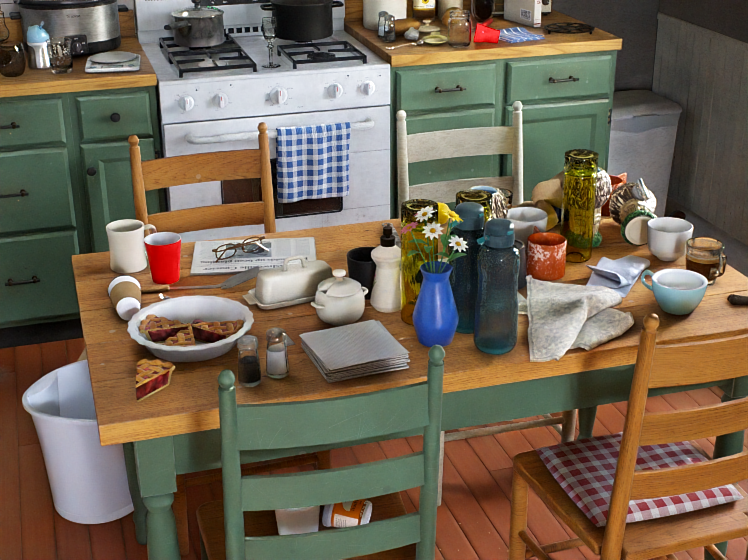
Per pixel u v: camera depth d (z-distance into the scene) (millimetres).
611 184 2922
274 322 2339
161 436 2016
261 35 4271
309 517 2088
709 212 4582
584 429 3188
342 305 2283
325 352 2150
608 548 2130
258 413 1767
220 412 1756
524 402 2281
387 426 1826
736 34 4261
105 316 2371
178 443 2093
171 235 2535
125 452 2809
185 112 3706
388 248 2334
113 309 2402
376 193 4003
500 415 2276
